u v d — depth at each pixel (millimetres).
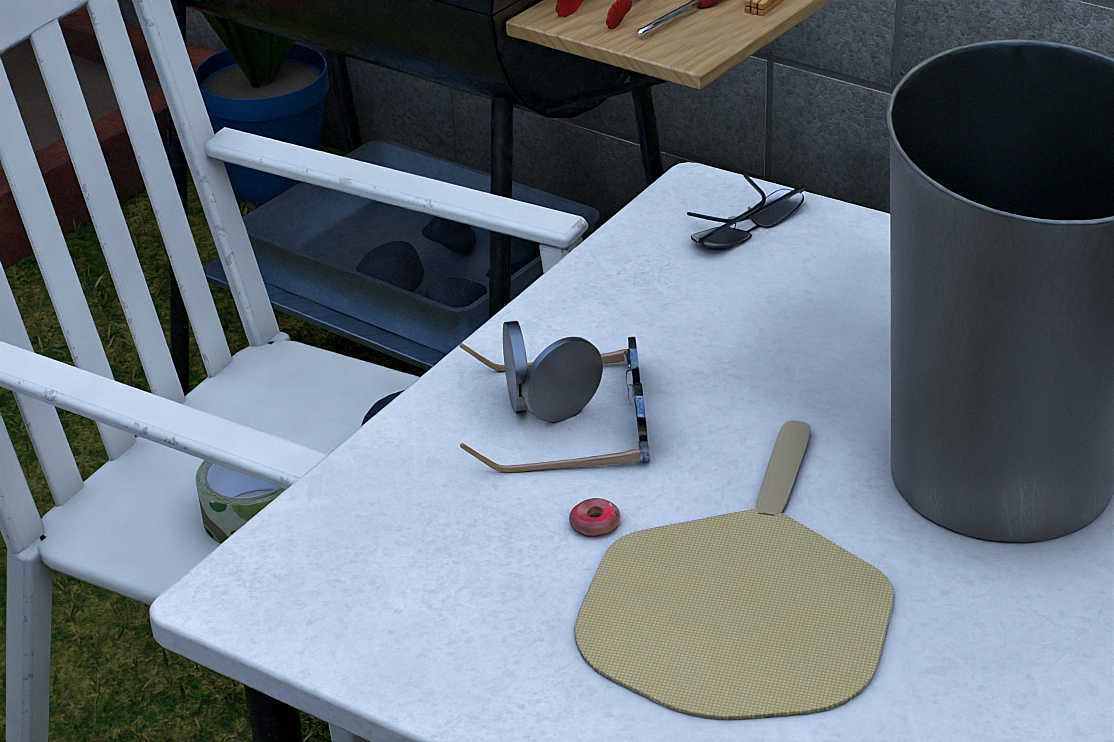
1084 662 1359
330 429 2082
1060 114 1486
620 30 2204
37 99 3610
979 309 1329
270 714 1494
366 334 2669
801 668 1358
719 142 3017
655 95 3050
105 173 2006
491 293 2453
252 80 3327
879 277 1776
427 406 1637
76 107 1965
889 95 2792
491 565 1467
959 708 1327
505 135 2359
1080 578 1431
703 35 2186
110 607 2552
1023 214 1527
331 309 2723
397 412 1632
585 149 3191
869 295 1752
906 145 1452
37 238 1935
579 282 1787
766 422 1602
